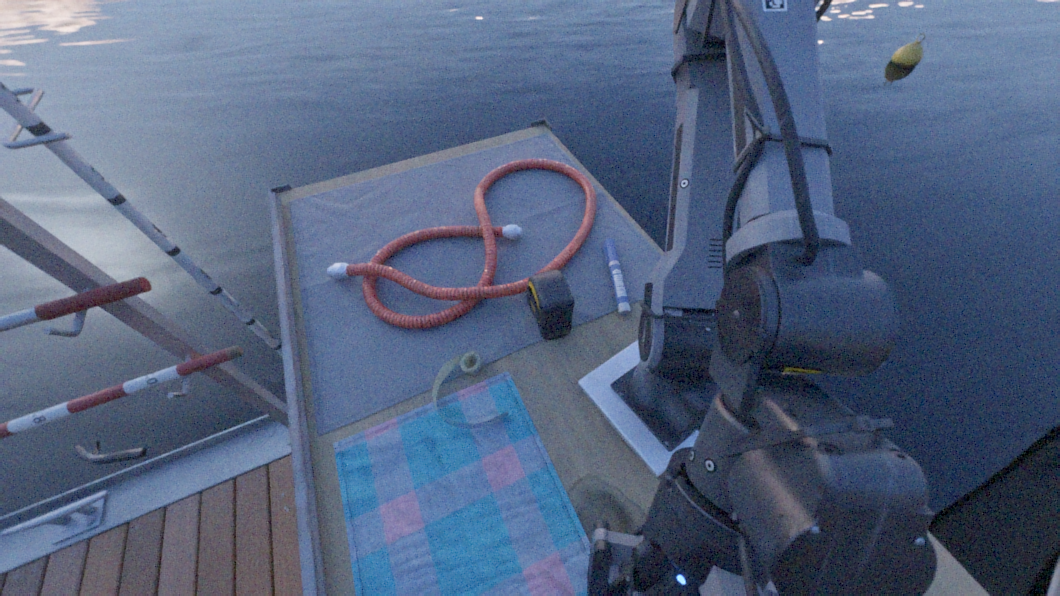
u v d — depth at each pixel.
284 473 1.277
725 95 0.314
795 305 0.175
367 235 0.633
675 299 0.325
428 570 0.360
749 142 0.215
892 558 0.147
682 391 0.361
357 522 0.385
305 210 0.673
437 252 0.607
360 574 0.360
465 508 0.391
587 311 0.534
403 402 0.461
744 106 0.224
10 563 1.143
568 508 0.389
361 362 0.492
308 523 0.367
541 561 0.363
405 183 0.714
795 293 0.177
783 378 0.203
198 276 0.657
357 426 0.444
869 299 0.174
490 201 0.679
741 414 0.217
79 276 0.694
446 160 0.757
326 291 0.563
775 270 0.185
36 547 1.166
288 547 1.153
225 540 1.166
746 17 0.195
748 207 0.210
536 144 0.785
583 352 0.497
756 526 0.168
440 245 0.615
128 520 1.205
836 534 0.146
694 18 0.274
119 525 1.203
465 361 0.470
